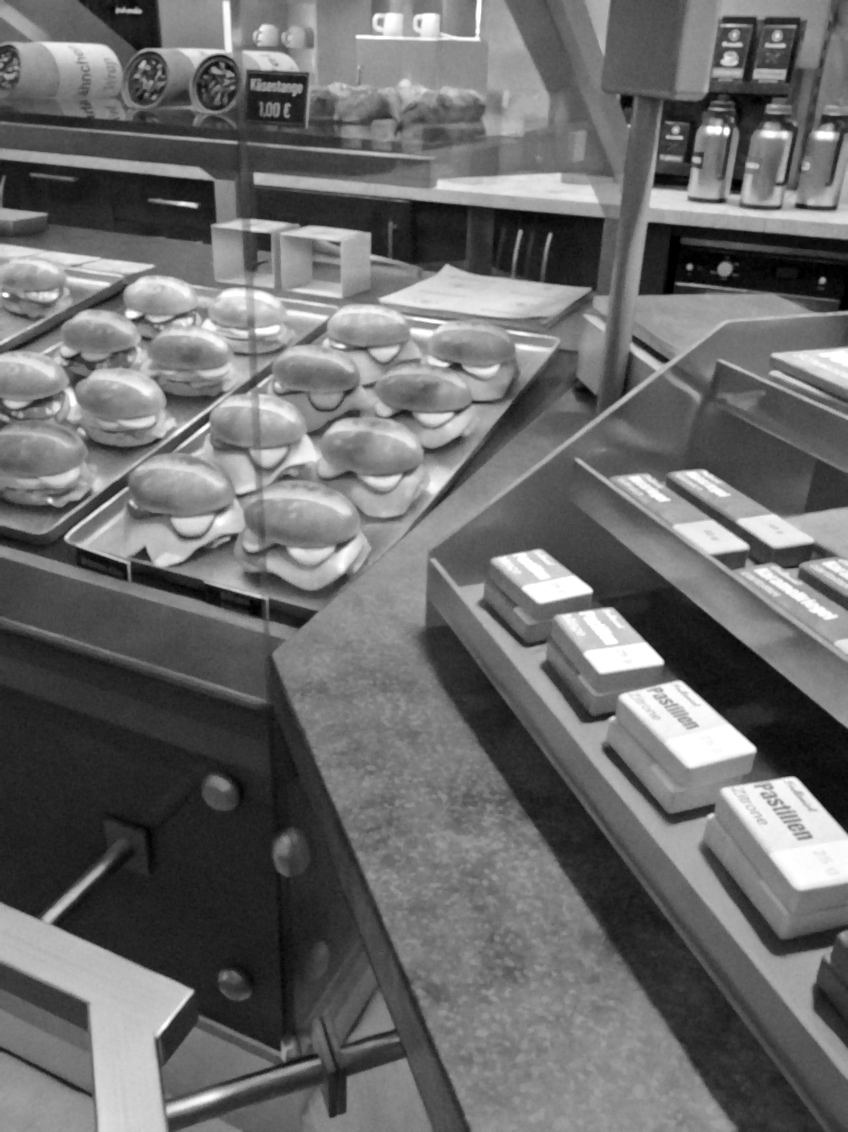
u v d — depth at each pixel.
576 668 0.550
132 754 0.754
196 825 0.757
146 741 0.741
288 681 0.609
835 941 0.370
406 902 0.454
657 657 0.533
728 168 2.808
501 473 0.926
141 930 0.849
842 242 2.611
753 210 2.739
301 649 0.643
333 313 1.346
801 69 3.064
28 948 0.673
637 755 0.486
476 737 0.565
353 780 0.528
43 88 1.090
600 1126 0.362
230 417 1.010
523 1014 0.403
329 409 1.100
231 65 0.974
